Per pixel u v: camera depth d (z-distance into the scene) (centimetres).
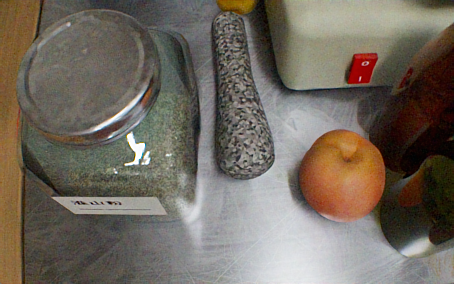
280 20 36.3
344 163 35.3
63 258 41.6
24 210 44.0
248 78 42.0
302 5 32.9
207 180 43.2
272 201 42.4
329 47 34.9
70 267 41.3
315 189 36.3
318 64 37.5
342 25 32.8
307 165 37.0
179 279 40.8
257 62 46.5
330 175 35.1
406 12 32.5
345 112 44.6
